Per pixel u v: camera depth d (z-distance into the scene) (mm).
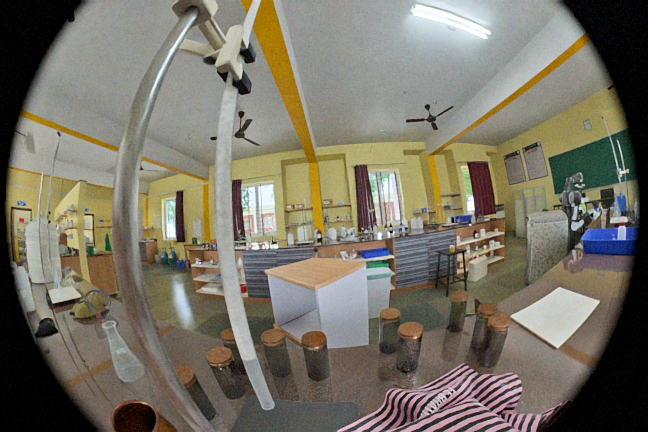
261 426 129
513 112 2509
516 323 227
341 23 1372
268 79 2248
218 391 200
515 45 857
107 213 4312
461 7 769
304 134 3339
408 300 2094
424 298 2034
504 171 4650
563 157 1868
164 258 4934
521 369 102
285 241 3497
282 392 229
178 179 5453
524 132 3260
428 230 2669
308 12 1197
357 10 1174
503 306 324
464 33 1135
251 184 5393
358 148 5131
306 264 1180
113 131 1740
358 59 1984
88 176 2512
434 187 4907
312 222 5595
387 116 3608
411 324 287
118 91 1204
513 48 931
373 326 1652
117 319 304
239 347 108
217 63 96
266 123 3541
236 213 5128
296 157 5216
